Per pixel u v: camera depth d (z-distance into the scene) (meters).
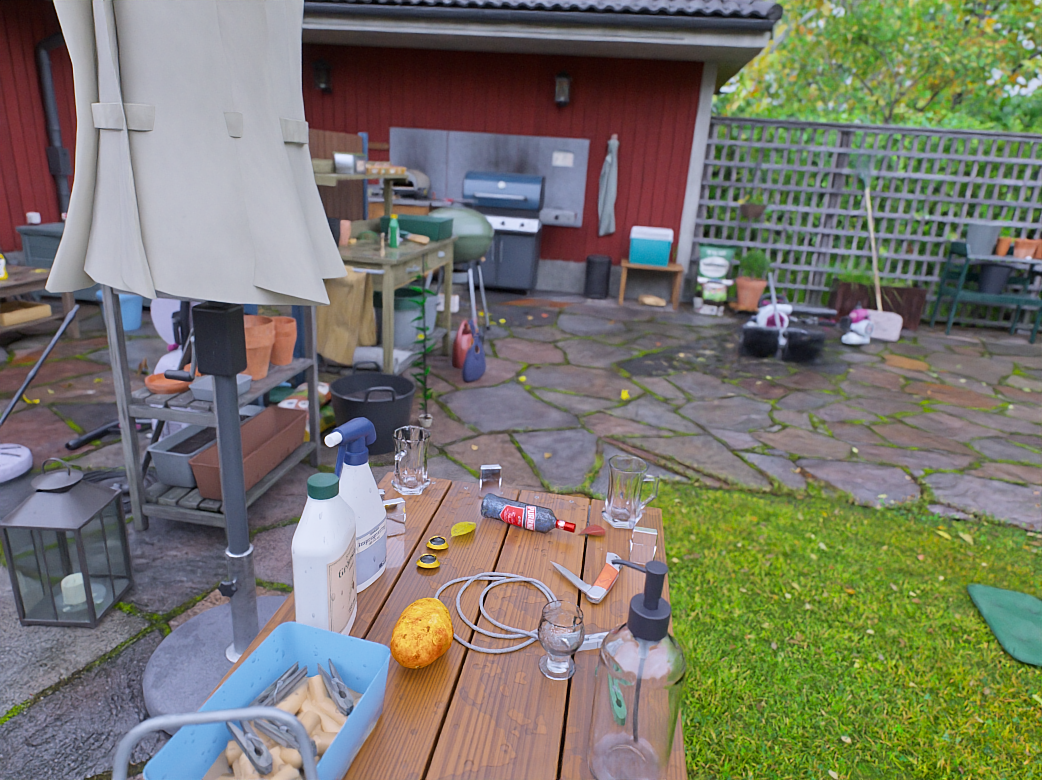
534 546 1.000
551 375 4.386
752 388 4.406
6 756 1.463
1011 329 6.659
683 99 6.607
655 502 2.789
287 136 1.285
